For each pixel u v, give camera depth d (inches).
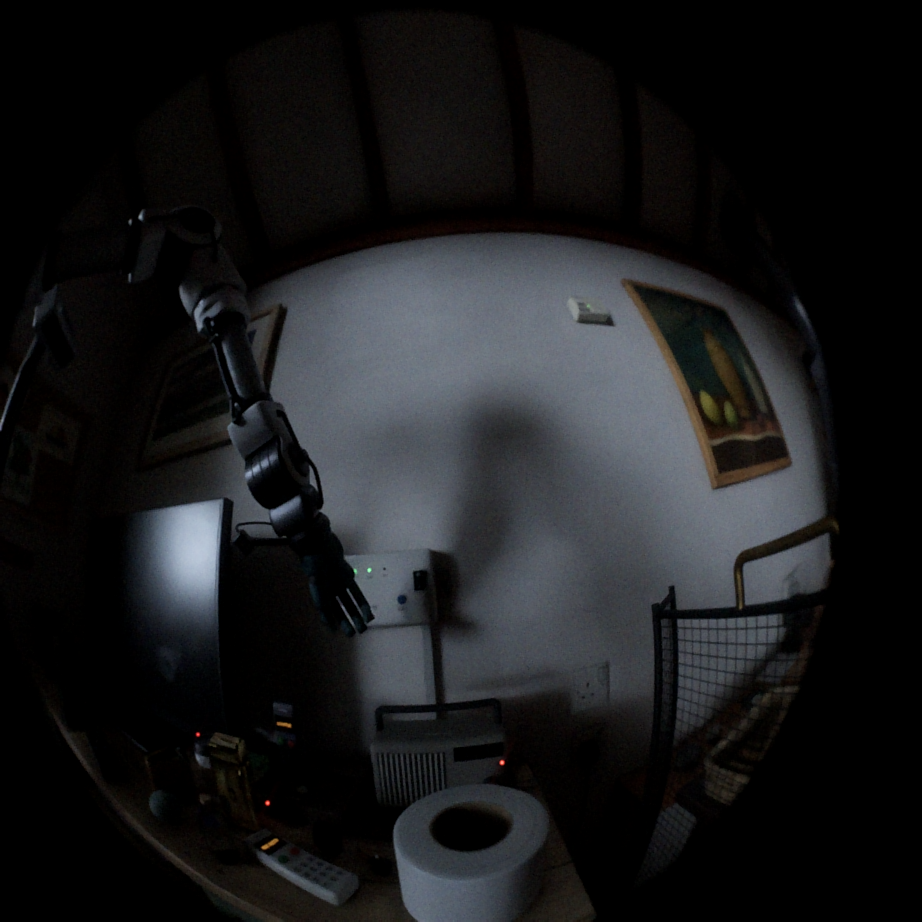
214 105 13.71
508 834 5.78
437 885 4.10
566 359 26.37
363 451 26.08
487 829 7.41
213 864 4.12
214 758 9.11
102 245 5.26
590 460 23.01
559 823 13.60
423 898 4.03
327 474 25.92
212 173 25.40
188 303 11.37
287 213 35.11
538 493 22.86
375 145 26.65
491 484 23.65
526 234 34.11
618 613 18.91
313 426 27.72
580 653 18.59
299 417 28.33
